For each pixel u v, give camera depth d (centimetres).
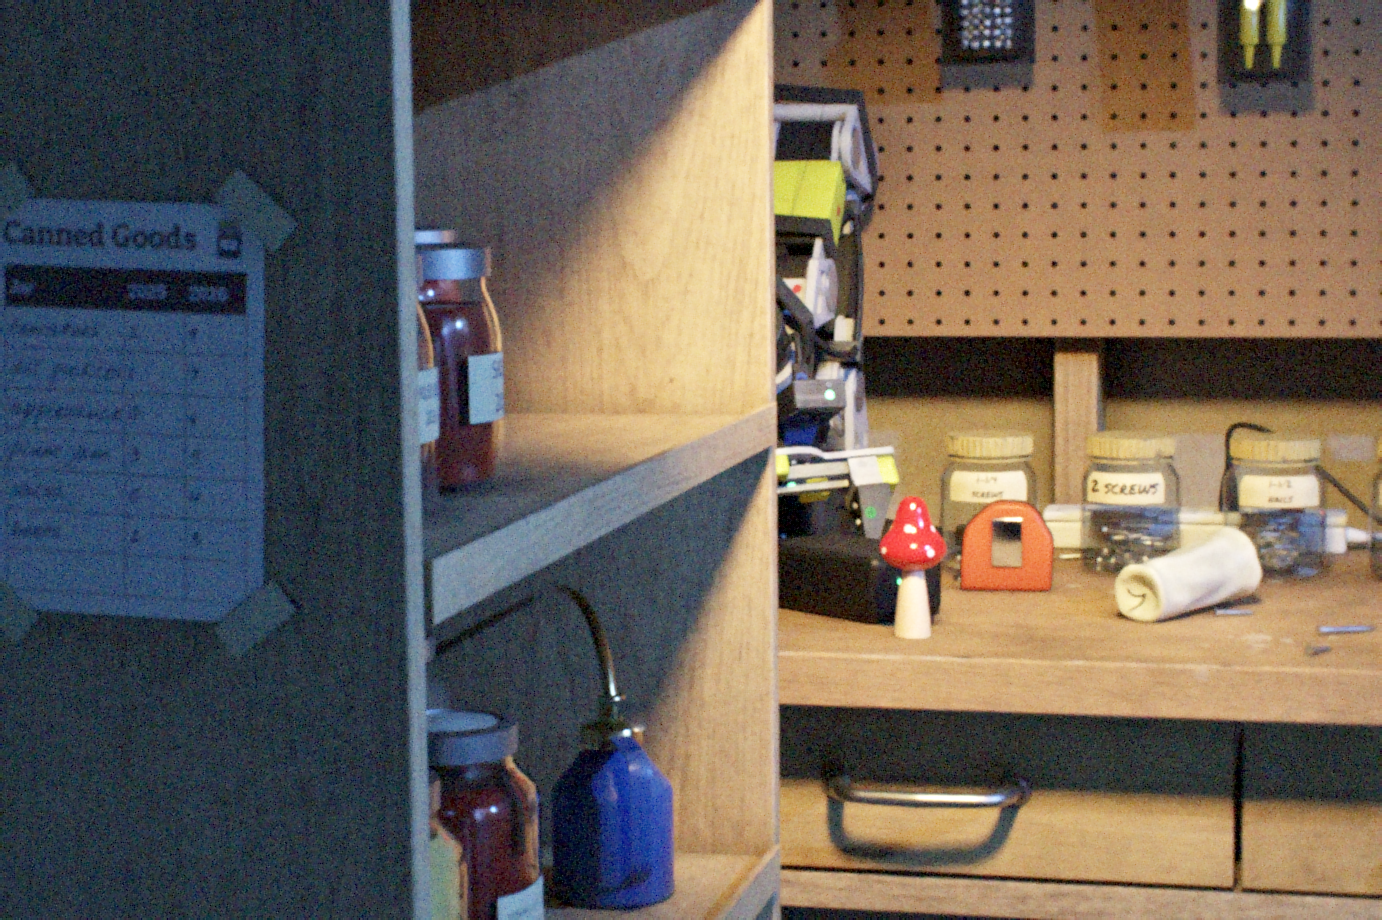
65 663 110.5
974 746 187.4
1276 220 227.7
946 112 233.1
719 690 179.3
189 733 109.6
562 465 148.4
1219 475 245.3
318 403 106.7
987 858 188.1
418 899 108.3
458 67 178.6
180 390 107.8
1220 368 244.2
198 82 106.3
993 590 208.1
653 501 144.0
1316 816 182.4
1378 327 226.8
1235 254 228.8
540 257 178.8
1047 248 232.5
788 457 205.9
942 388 250.3
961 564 208.1
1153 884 187.0
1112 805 185.6
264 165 106.0
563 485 139.3
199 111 106.4
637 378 178.2
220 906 110.2
